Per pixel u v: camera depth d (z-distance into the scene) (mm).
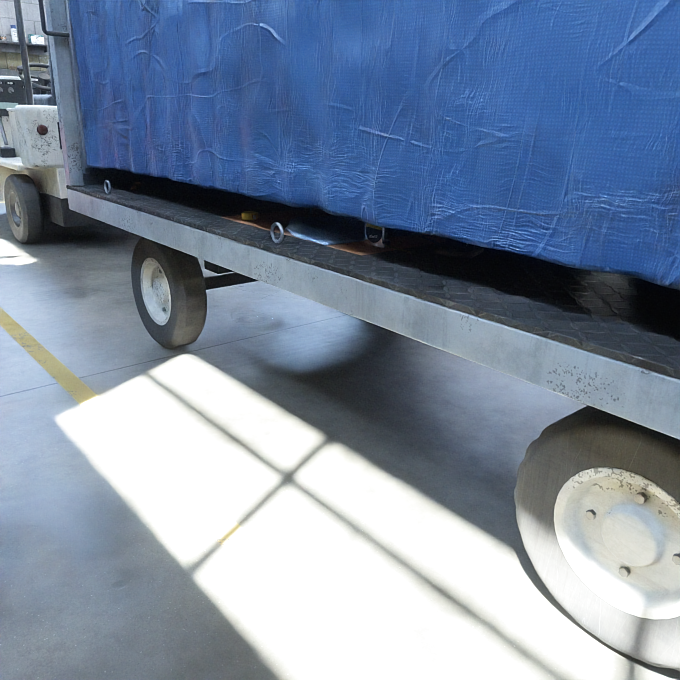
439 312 986
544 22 811
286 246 1317
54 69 2067
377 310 1096
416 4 965
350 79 1101
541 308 940
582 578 995
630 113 751
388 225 1101
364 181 1135
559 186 845
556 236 861
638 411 770
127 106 1829
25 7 8022
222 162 1465
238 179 1443
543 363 860
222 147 1456
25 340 2203
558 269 1187
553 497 1006
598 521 986
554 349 842
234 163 1440
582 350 812
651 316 917
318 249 1297
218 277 2246
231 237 1423
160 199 1934
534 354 868
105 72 1902
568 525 1008
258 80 1302
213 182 1536
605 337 822
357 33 1074
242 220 1602
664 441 845
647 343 805
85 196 2087
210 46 1423
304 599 1071
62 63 2055
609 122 770
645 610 923
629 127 755
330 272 1176
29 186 3559
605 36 753
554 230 863
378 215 1109
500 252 1321
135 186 2141
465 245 1266
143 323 2231
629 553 935
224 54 1371
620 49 742
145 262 2129
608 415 911
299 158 1252
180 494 1352
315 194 1246
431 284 1055
